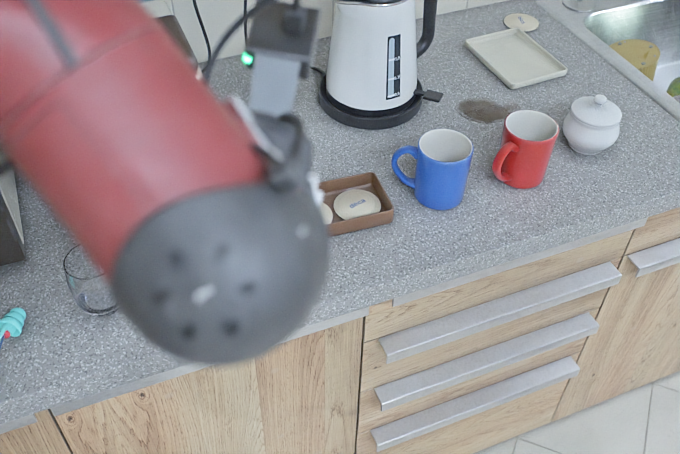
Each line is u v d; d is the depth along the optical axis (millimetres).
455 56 1376
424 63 1357
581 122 1130
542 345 1311
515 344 1311
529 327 1314
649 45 1442
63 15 268
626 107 1270
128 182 275
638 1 1536
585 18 1486
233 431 1157
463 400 1391
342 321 1007
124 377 893
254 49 441
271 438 1220
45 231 1033
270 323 284
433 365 1269
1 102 272
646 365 1671
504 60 1364
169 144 278
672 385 1931
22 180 1108
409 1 1107
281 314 286
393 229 1048
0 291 954
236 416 1130
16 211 1003
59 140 273
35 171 284
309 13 456
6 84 267
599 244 1211
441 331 1152
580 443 1807
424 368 1264
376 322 1106
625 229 1142
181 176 278
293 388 1140
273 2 456
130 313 290
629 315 1449
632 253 1280
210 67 440
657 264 1268
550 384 1440
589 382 1605
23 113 272
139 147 274
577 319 1354
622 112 1259
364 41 1121
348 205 1065
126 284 282
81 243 297
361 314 1014
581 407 1690
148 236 274
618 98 1288
